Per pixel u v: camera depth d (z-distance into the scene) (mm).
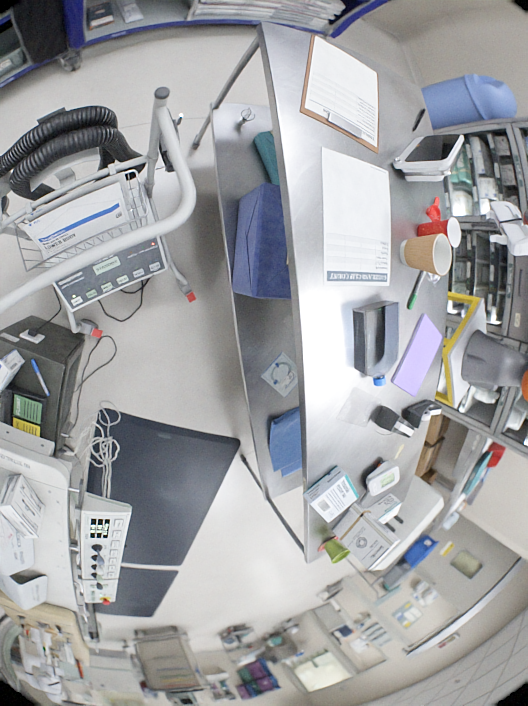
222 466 1590
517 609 894
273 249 707
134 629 1835
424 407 794
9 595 316
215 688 1951
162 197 1049
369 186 502
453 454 2195
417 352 719
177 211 346
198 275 1234
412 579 3869
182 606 1976
